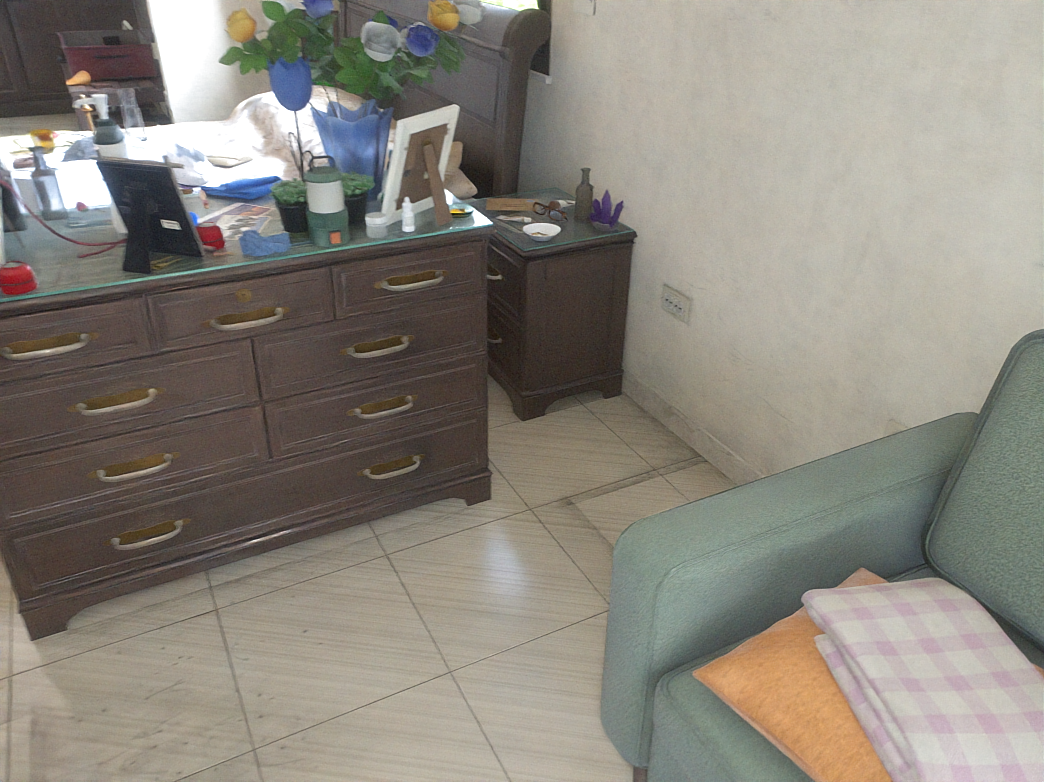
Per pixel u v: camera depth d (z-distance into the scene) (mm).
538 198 2729
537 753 1596
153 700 1697
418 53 1702
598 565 2044
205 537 1915
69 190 2528
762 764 1098
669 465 2413
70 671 1760
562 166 2823
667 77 2230
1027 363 1240
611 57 2436
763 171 1990
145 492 1796
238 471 1879
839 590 1155
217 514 1903
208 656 1794
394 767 1569
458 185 2767
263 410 1845
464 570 2025
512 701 1697
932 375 1697
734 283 2170
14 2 5730
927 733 940
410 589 1968
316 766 1570
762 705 1095
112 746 1608
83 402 1650
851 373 1885
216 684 1731
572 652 1808
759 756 1107
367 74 1785
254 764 1574
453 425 2099
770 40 1884
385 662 1781
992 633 1076
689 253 2310
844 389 1914
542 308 2443
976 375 1610
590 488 2312
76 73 4560
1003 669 1026
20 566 1748
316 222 1700
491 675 1753
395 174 1763
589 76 2559
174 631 1854
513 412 2648
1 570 2021
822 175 1834
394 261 1818
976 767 919
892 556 1423
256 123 3622
